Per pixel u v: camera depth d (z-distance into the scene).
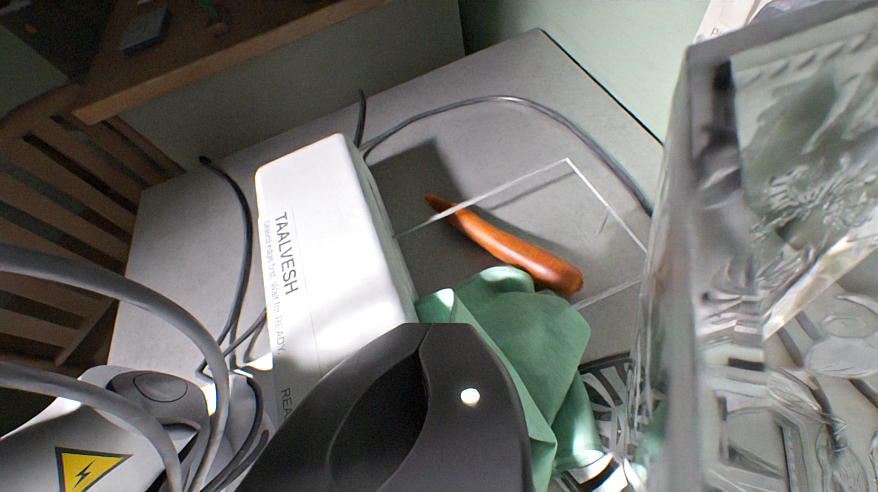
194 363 0.328
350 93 0.706
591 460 0.206
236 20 0.597
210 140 0.692
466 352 0.112
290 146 0.460
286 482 0.073
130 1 0.761
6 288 0.540
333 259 0.248
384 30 0.631
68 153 0.586
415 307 0.256
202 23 0.621
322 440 0.082
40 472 0.148
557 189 0.338
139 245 0.426
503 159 0.371
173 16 0.666
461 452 0.074
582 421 0.213
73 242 0.932
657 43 0.310
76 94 0.589
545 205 0.332
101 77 0.597
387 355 0.114
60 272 0.079
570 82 0.407
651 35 0.313
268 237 0.272
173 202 0.454
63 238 0.939
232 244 0.394
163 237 0.424
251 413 0.270
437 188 0.371
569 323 0.230
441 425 0.082
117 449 0.164
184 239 0.415
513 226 0.328
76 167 0.955
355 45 0.636
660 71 0.318
